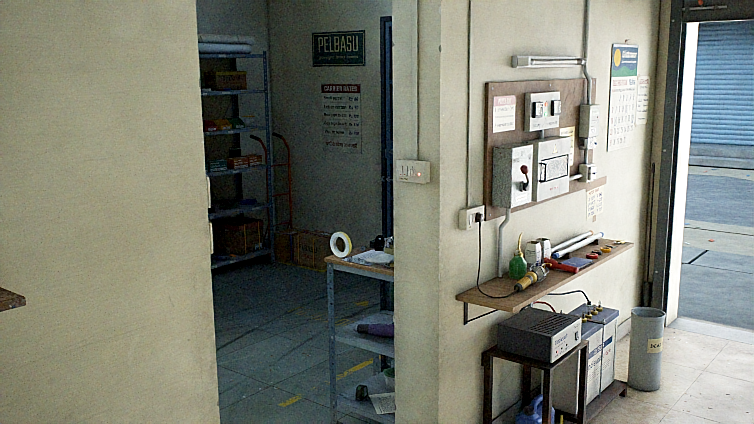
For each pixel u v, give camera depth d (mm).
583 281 4083
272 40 6779
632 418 3608
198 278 1956
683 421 3573
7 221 1541
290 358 4401
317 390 3960
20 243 1568
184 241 1906
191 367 1972
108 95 1689
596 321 3603
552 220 3670
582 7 3659
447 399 3058
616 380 3871
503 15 3057
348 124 6347
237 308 5332
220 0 6327
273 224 7133
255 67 6724
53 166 1605
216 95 6410
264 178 6970
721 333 4736
